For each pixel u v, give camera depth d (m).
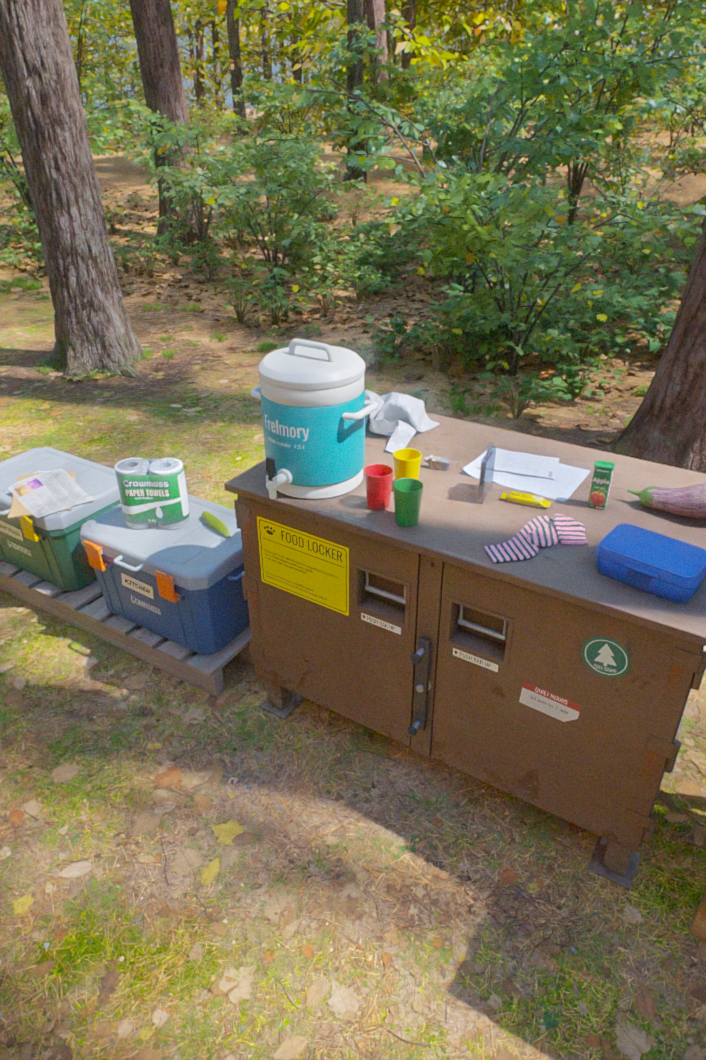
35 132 4.506
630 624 1.476
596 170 8.962
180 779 2.136
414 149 7.122
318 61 6.585
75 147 4.615
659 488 1.774
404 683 1.932
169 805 2.056
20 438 4.319
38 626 2.764
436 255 5.060
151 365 5.507
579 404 4.760
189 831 1.984
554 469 1.988
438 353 5.325
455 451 2.101
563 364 4.827
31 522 2.571
